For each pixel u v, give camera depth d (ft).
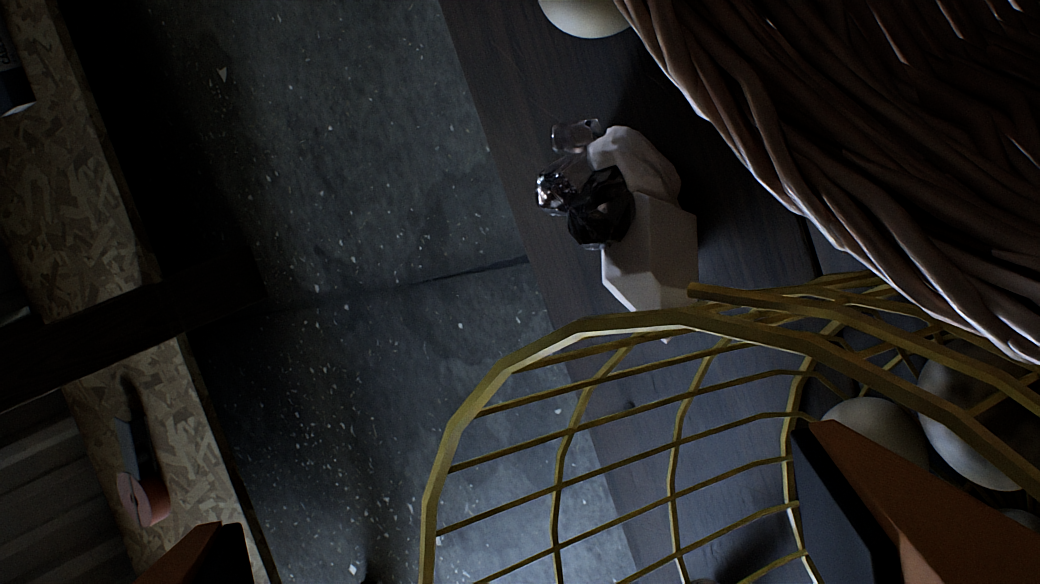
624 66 1.944
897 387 1.113
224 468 7.228
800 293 1.380
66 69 6.969
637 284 1.863
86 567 8.336
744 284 1.927
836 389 1.854
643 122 1.954
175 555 0.439
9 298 8.216
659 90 1.915
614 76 1.962
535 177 2.139
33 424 8.265
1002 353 1.249
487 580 1.733
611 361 1.599
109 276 7.392
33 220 7.792
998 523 0.347
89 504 8.417
